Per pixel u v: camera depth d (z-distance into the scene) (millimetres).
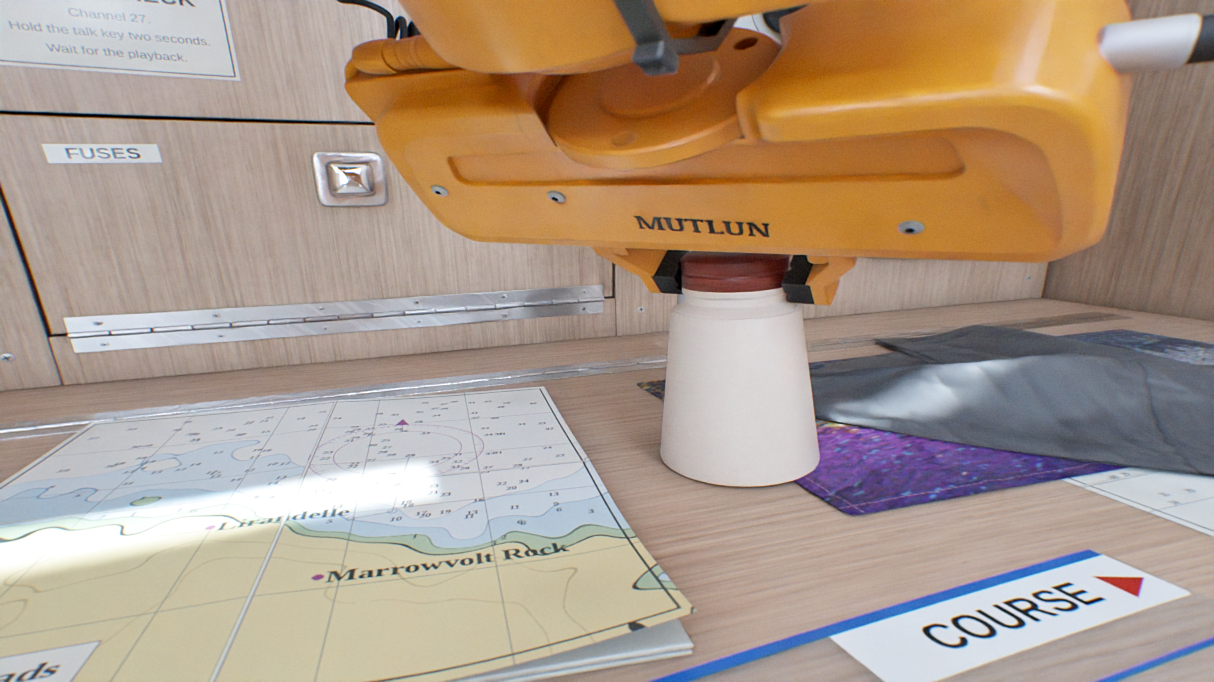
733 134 166
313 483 256
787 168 177
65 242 394
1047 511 239
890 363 421
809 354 457
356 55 205
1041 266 641
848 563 208
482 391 371
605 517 227
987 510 240
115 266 405
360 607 182
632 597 177
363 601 185
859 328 535
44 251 392
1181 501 246
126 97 384
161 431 321
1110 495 251
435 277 465
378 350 469
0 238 386
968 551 214
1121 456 279
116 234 400
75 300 404
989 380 325
